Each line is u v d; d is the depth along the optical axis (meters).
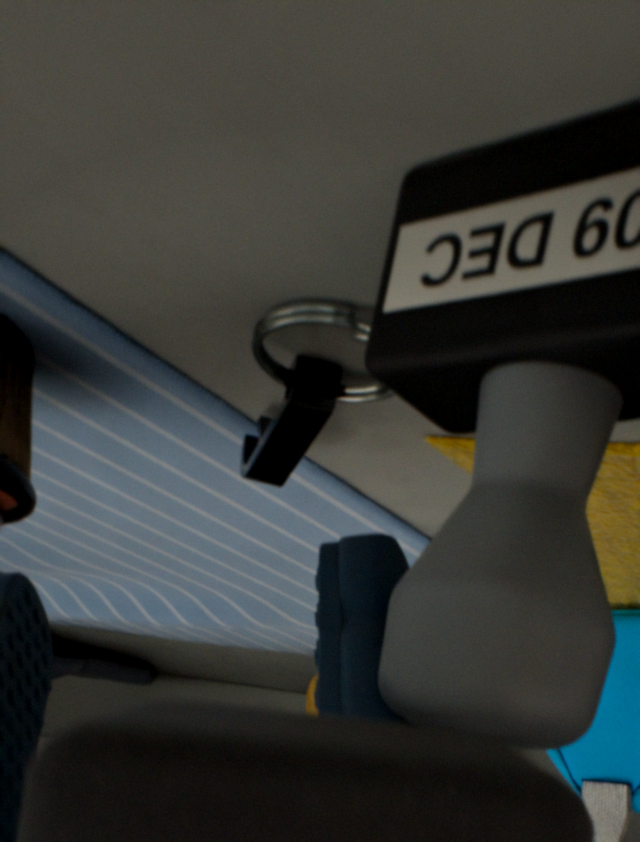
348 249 0.198
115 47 0.163
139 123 0.178
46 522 0.461
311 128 0.169
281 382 0.242
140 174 0.191
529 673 0.145
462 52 0.148
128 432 0.320
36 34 0.165
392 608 0.157
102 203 0.203
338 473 0.317
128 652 0.852
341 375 0.243
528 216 0.154
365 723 0.062
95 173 0.194
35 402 0.314
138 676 0.883
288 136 0.172
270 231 0.198
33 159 0.195
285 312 0.219
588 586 0.150
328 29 0.149
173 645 0.755
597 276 0.146
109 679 0.892
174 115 0.174
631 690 0.372
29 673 0.192
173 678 0.933
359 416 0.271
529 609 0.145
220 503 0.372
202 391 0.275
